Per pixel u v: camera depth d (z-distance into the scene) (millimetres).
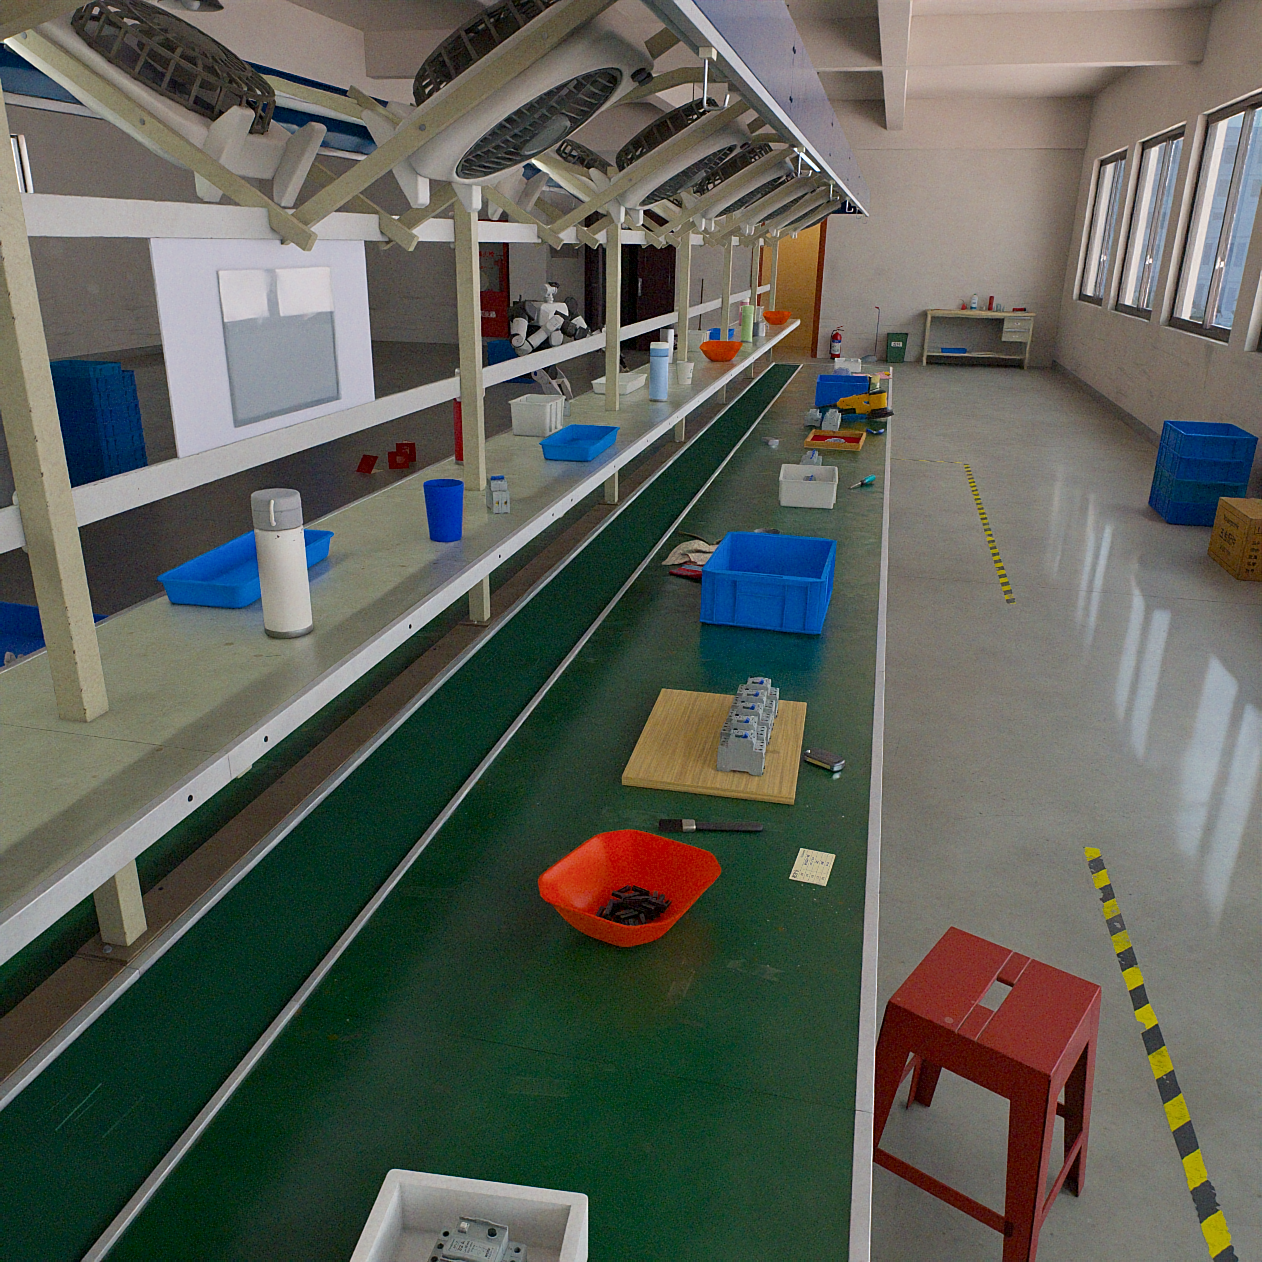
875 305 16036
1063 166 14840
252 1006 1304
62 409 6406
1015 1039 1684
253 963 1381
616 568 3079
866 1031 1277
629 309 18679
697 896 1413
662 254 16509
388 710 2099
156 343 15548
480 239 2429
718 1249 999
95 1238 1000
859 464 4603
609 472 2803
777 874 1595
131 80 1611
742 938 1447
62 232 1210
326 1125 1131
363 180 1586
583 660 2398
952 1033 1703
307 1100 1163
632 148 2773
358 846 1651
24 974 1354
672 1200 1049
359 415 1945
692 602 2798
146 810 1076
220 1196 1045
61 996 1298
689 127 2686
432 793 1812
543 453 2839
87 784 1128
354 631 1579
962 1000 1769
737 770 1870
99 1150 1096
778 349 17692
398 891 1539
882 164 15363
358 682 2260
